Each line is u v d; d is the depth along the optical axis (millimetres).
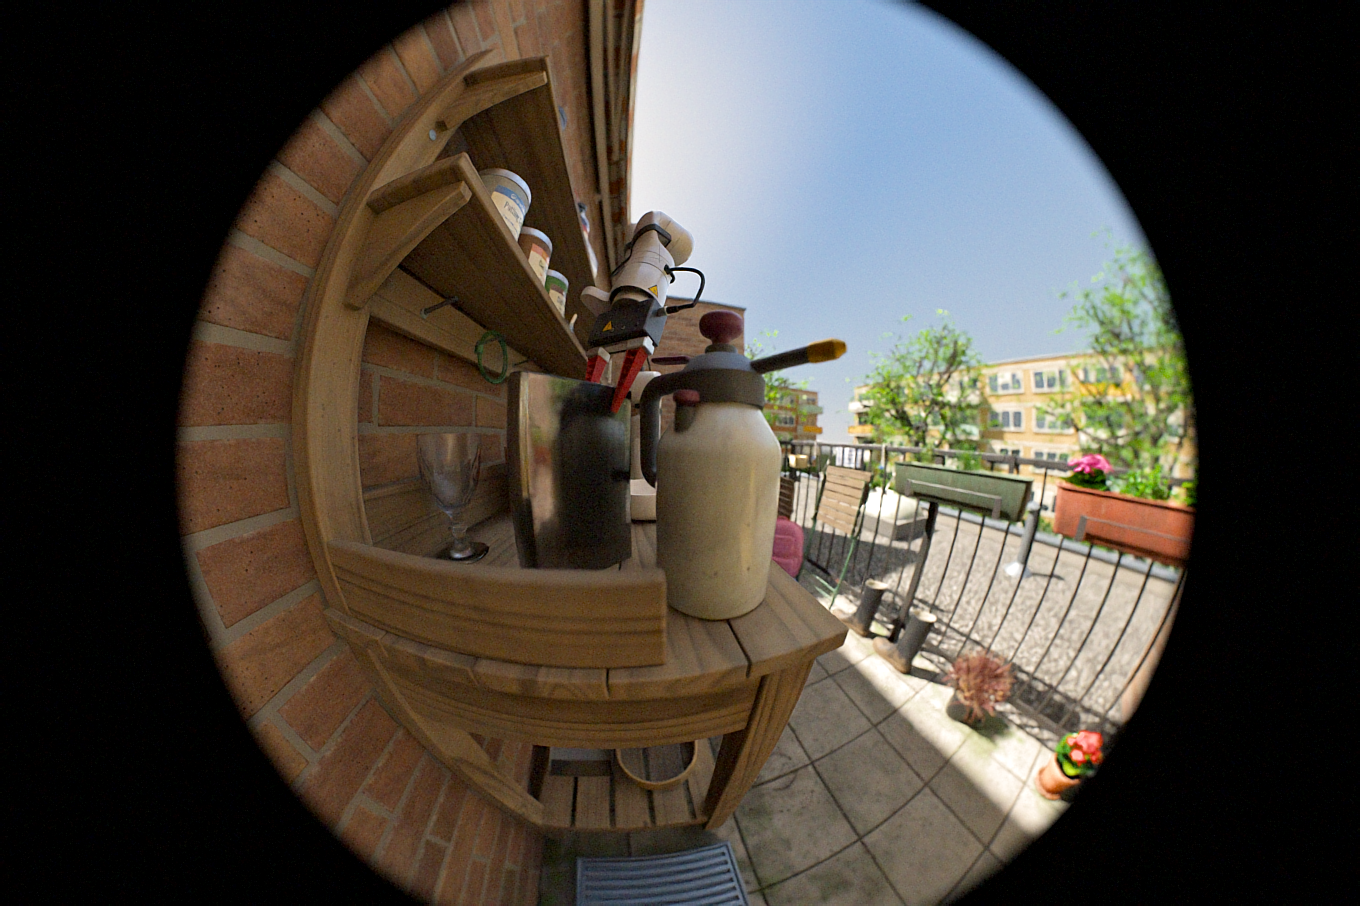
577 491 227
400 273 126
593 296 275
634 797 272
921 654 739
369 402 148
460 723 111
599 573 131
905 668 669
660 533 205
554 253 450
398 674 94
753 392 187
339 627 65
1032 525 914
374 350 141
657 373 621
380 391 163
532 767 299
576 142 437
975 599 947
